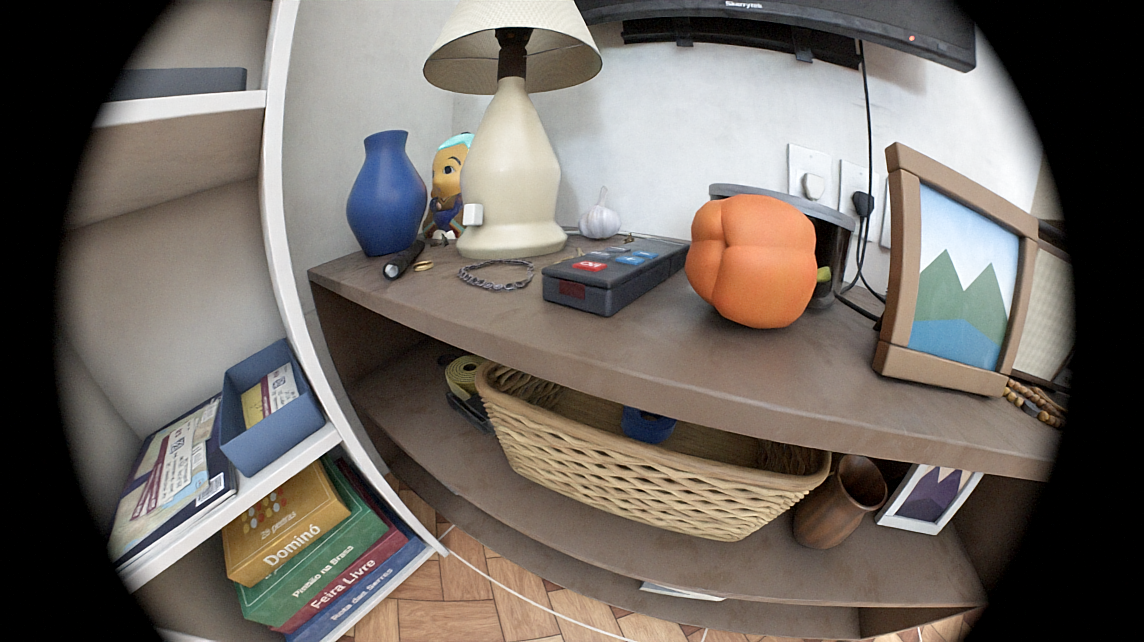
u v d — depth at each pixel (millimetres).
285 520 176
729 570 168
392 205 307
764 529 200
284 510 189
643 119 372
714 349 120
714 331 136
